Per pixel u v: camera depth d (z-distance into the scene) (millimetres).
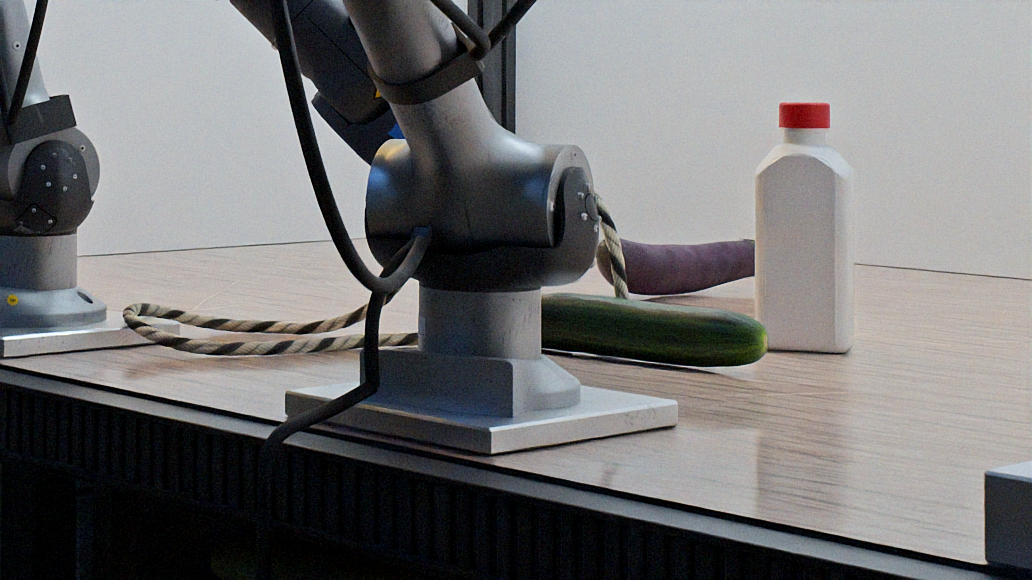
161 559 3328
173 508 3345
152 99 2143
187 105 2171
